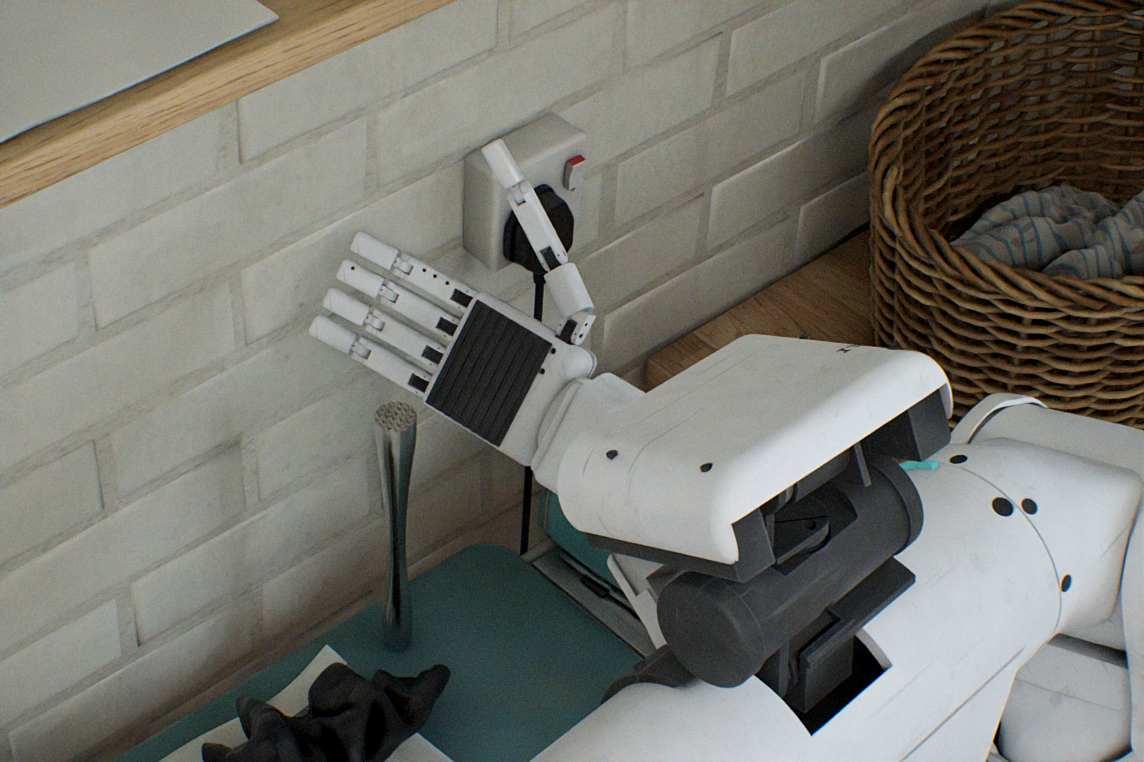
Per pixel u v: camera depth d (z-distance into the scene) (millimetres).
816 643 913
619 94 1681
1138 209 1856
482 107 1583
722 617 857
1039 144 1976
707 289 1911
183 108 1138
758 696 897
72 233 1376
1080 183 2021
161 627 1643
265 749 1531
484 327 1431
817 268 1986
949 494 984
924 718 936
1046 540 984
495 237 1612
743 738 884
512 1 1544
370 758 1593
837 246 2029
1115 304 1631
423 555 1836
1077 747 1089
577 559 1755
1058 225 1830
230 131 1426
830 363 881
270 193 1480
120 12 1168
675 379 917
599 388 1383
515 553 1760
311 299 1565
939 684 939
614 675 1673
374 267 1593
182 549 1617
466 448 1792
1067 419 1093
